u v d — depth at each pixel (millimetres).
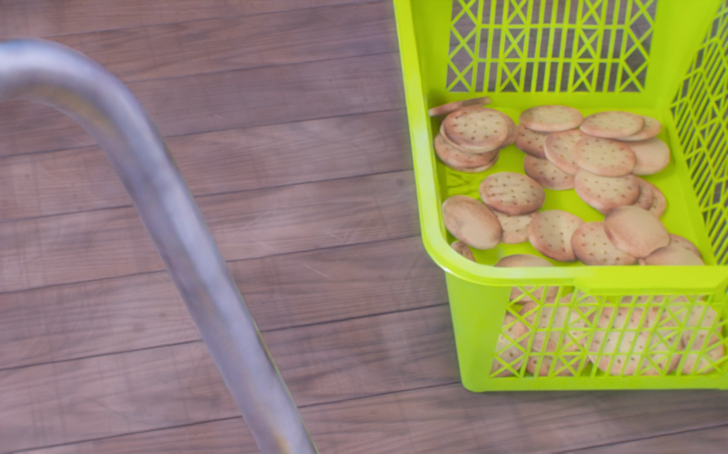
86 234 1688
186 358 1576
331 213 1728
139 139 582
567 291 1657
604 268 1392
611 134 1779
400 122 1837
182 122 1820
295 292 1644
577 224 1713
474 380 1543
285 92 1865
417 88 1550
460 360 1526
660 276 1389
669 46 1822
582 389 1567
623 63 1831
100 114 568
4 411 1519
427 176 1463
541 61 1928
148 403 1534
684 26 1803
